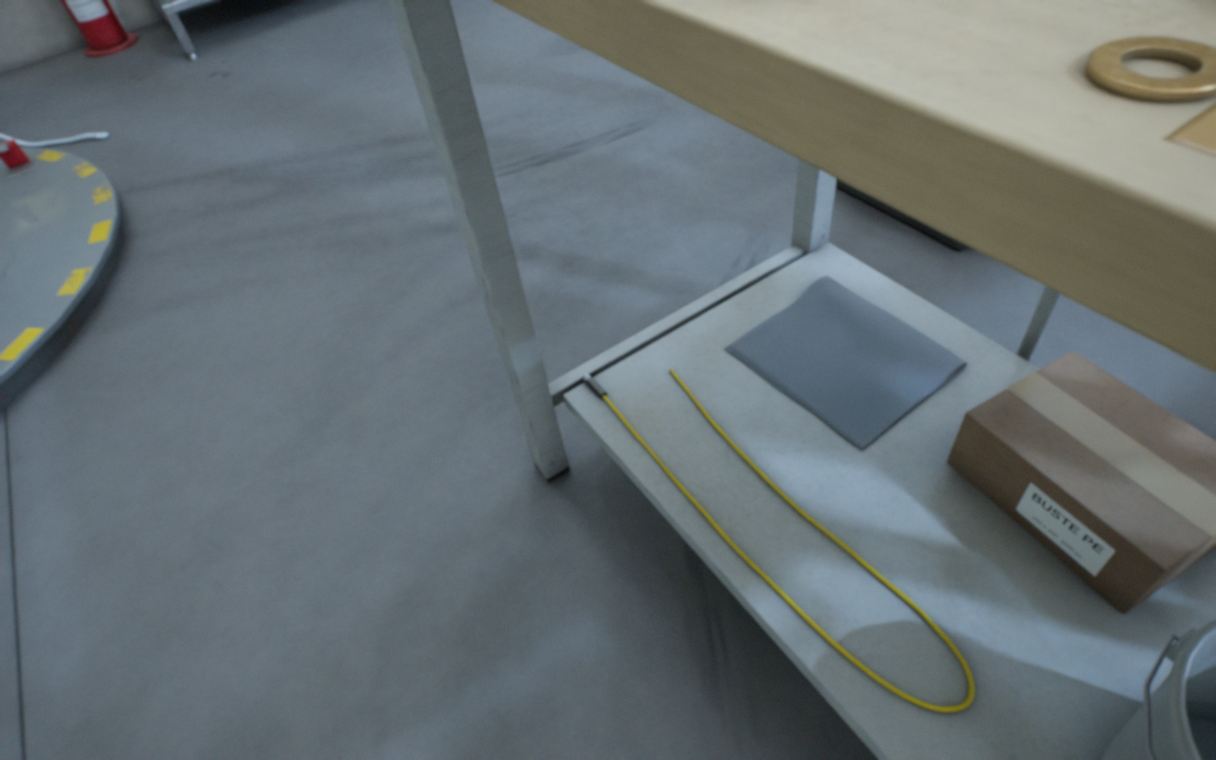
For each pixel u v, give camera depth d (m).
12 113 2.635
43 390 1.528
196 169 2.136
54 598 1.166
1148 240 0.186
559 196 1.781
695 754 0.889
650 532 1.108
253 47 2.776
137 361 1.554
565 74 2.252
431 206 1.826
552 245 1.646
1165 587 0.779
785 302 1.157
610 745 0.908
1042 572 0.807
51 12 2.936
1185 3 0.247
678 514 0.916
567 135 1.986
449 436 1.293
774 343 1.093
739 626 0.991
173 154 2.225
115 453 1.372
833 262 1.209
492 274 0.876
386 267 1.671
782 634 0.796
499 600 1.063
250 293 1.670
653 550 1.086
